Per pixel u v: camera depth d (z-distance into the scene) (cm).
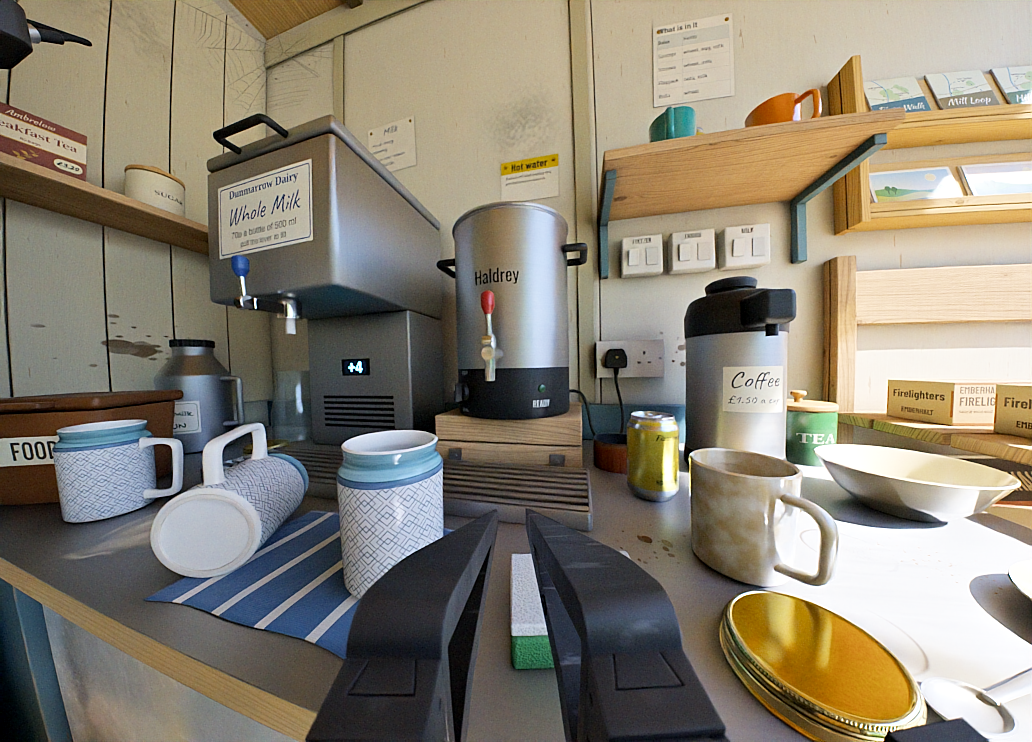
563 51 66.3
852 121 36.9
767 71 56.0
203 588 22.0
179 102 68.9
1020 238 46.7
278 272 43.8
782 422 40.3
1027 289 45.3
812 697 12.3
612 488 40.5
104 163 57.1
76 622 20.9
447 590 6.0
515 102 69.9
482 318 44.5
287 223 42.9
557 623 8.4
